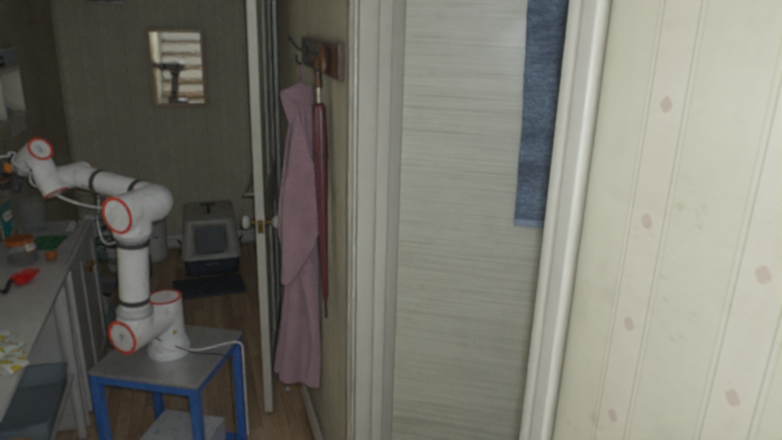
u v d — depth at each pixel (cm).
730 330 48.1
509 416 174.7
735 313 47.5
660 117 53.8
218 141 453.9
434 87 151.0
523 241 157.8
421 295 169.5
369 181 162.0
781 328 43.6
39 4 365.1
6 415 219.1
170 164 448.2
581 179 64.3
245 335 345.9
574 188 64.5
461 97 150.2
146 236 182.4
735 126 46.3
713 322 49.7
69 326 239.6
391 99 156.7
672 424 55.0
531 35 140.5
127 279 185.2
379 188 162.3
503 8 141.6
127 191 194.3
